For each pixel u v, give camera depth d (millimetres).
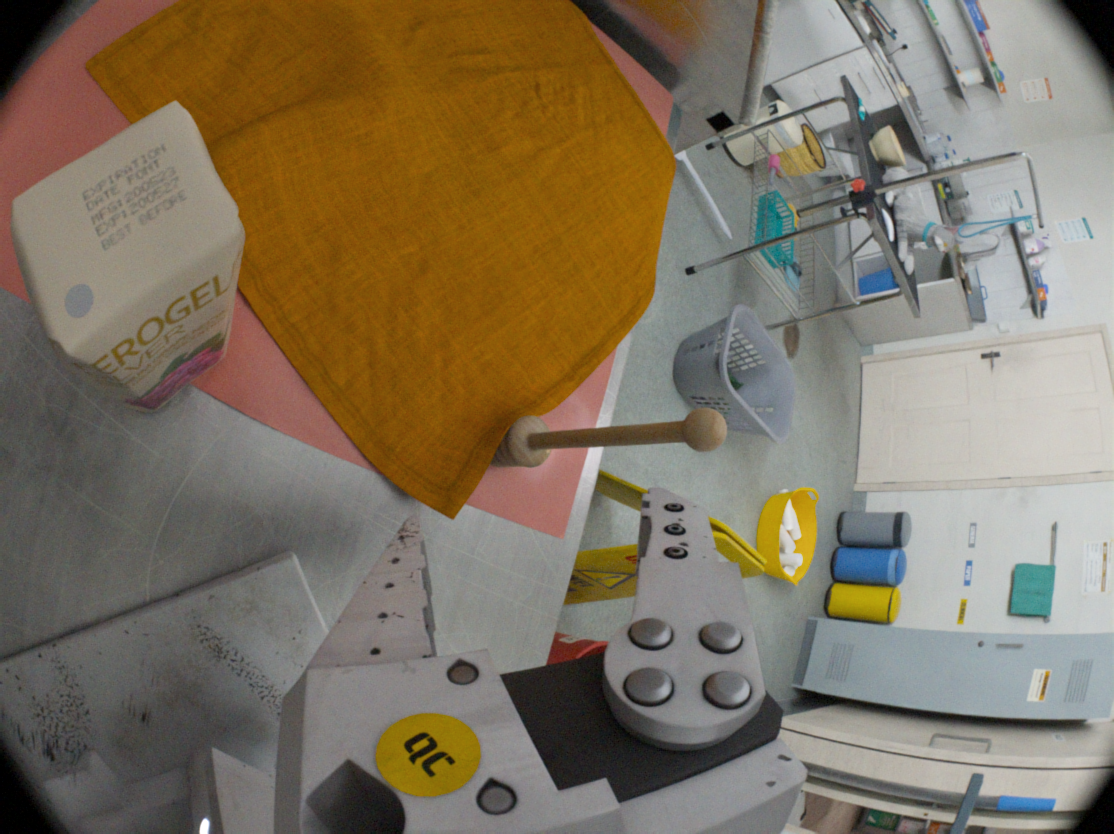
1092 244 1782
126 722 99
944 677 1638
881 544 2460
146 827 78
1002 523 2018
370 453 177
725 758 51
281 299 158
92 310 50
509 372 220
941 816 1070
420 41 196
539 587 224
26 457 94
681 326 1780
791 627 2245
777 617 2143
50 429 102
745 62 300
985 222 1090
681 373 1678
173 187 58
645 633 63
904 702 1736
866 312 2846
